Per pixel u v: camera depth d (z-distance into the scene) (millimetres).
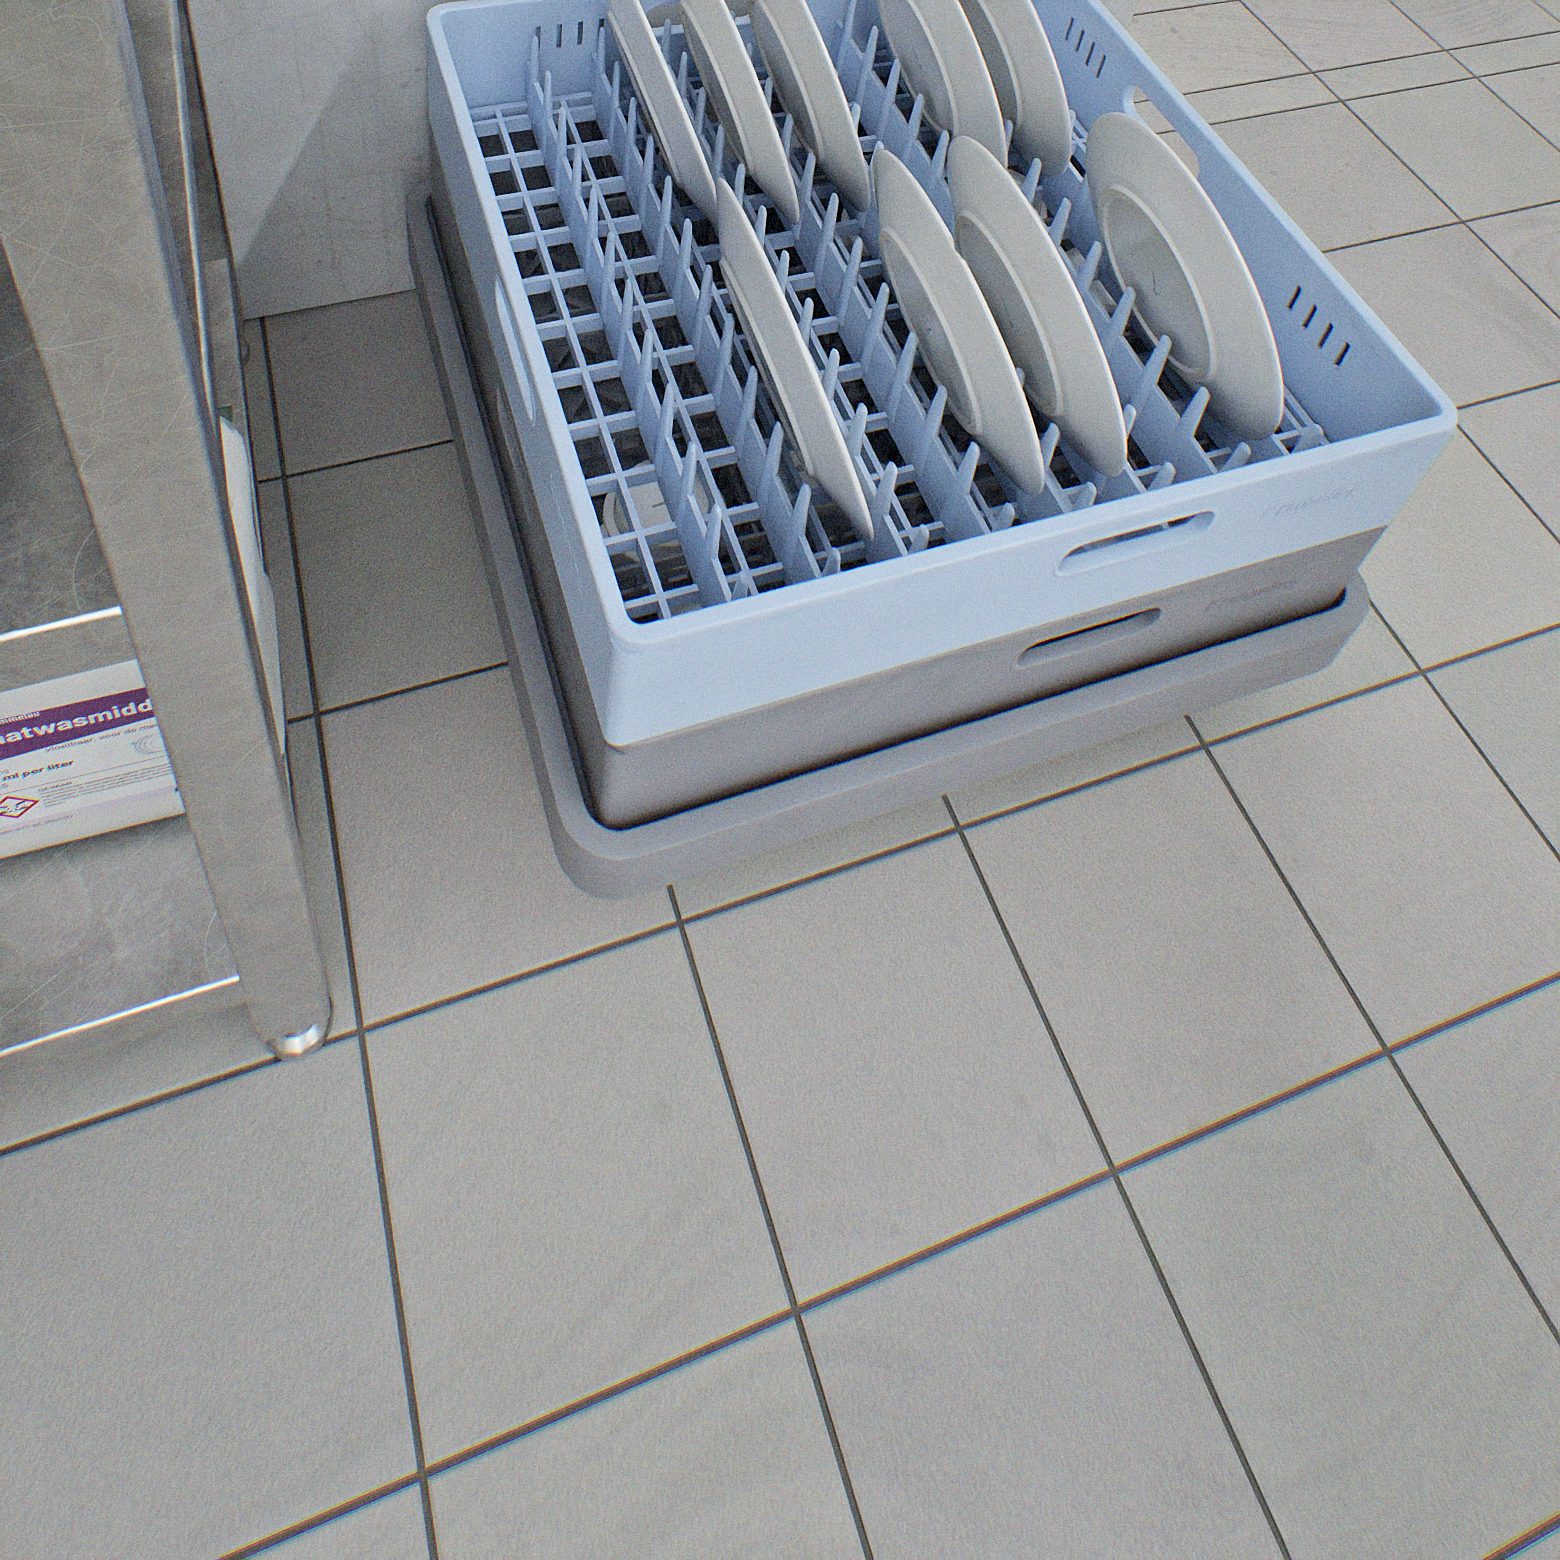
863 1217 795
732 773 776
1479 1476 737
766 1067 846
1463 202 1515
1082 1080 857
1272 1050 879
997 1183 813
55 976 726
